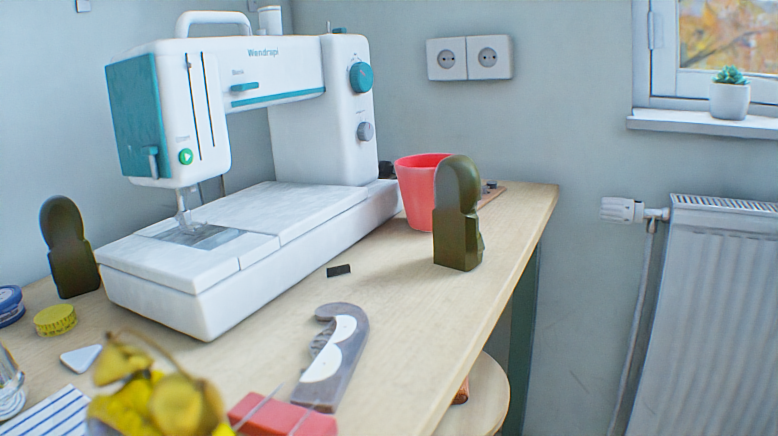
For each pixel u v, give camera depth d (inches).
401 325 16.87
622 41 28.71
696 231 26.85
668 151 29.39
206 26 32.93
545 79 32.41
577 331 37.18
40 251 23.57
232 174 37.34
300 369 14.27
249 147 38.76
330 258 22.57
